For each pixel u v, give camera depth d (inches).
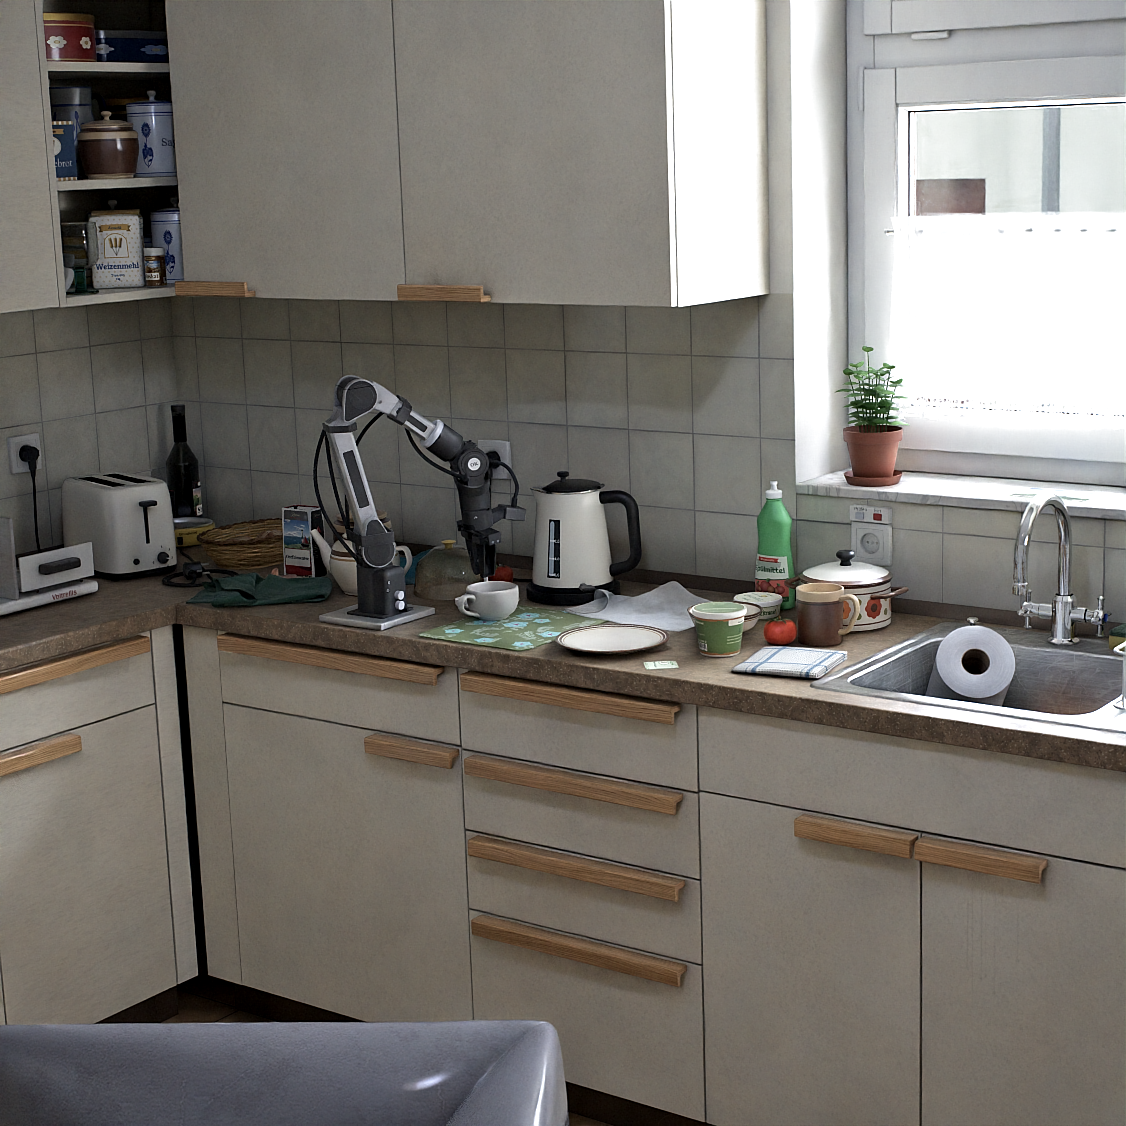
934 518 143.03
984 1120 122.57
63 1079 93.30
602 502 151.60
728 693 127.02
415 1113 90.55
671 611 147.62
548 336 160.12
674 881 132.48
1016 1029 120.14
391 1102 90.78
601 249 139.96
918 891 122.39
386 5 147.22
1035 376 142.53
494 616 145.88
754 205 144.76
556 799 137.93
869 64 148.30
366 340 171.49
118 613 153.49
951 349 146.28
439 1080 91.37
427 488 170.46
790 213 145.46
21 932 147.78
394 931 149.45
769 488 150.61
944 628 139.57
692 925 133.01
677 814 132.09
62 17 159.06
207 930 162.03
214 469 185.25
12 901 146.84
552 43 139.27
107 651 150.40
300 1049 92.86
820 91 146.91
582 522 150.48
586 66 137.97
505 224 144.45
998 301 143.94
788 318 147.05
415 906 147.70
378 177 150.61
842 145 150.24
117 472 173.05
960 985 121.85
